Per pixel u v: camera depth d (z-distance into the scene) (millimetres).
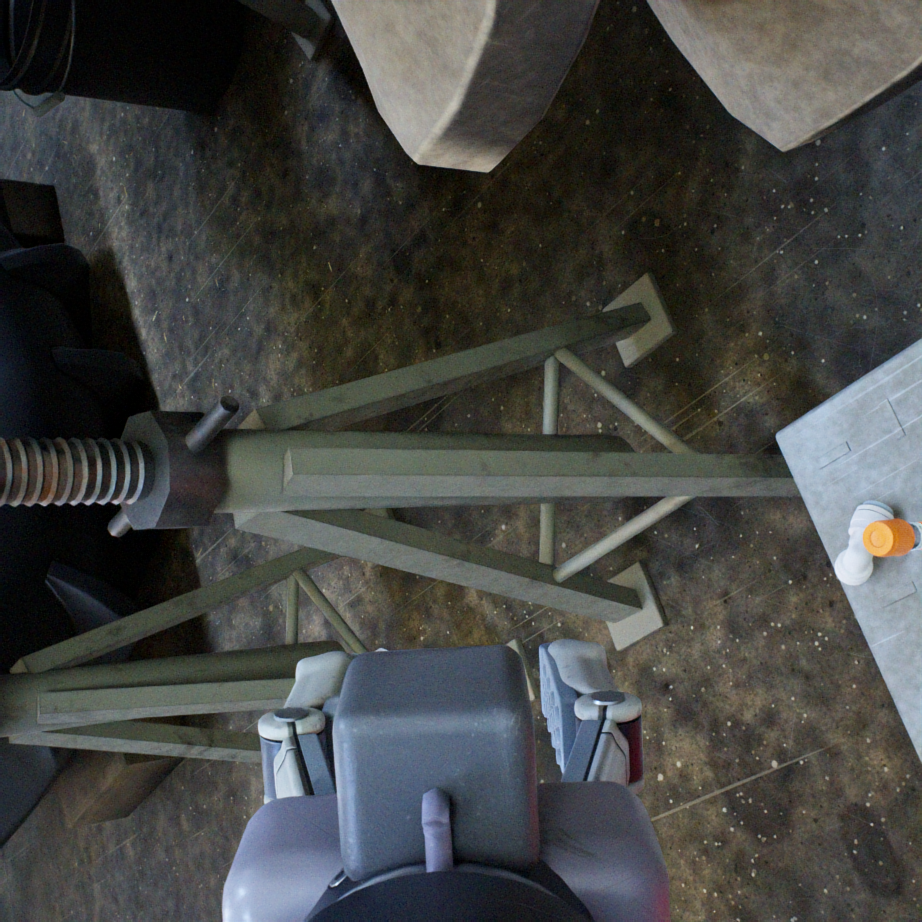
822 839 1283
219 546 2210
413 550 1182
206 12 2094
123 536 2285
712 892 1389
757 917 1344
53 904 2751
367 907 134
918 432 657
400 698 150
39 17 1923
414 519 1792
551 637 1582
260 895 154
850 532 666
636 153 1476
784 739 1318
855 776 1255
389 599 1836
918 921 1203
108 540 2226
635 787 229
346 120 1922
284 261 2053
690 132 1415
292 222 2035
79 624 2106
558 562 1573
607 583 1420
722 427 1381
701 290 1403
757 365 1346
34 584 2066
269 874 155
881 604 672
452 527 1729
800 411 1305
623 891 153
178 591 2319
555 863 155
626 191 1488
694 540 1410
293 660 1622
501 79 427
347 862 149
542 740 1593
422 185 1781
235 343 2170
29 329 2281
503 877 147
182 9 2065
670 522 1436
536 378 1603
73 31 1942
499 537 1656
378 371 1858
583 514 1540
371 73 471
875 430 676
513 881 138
